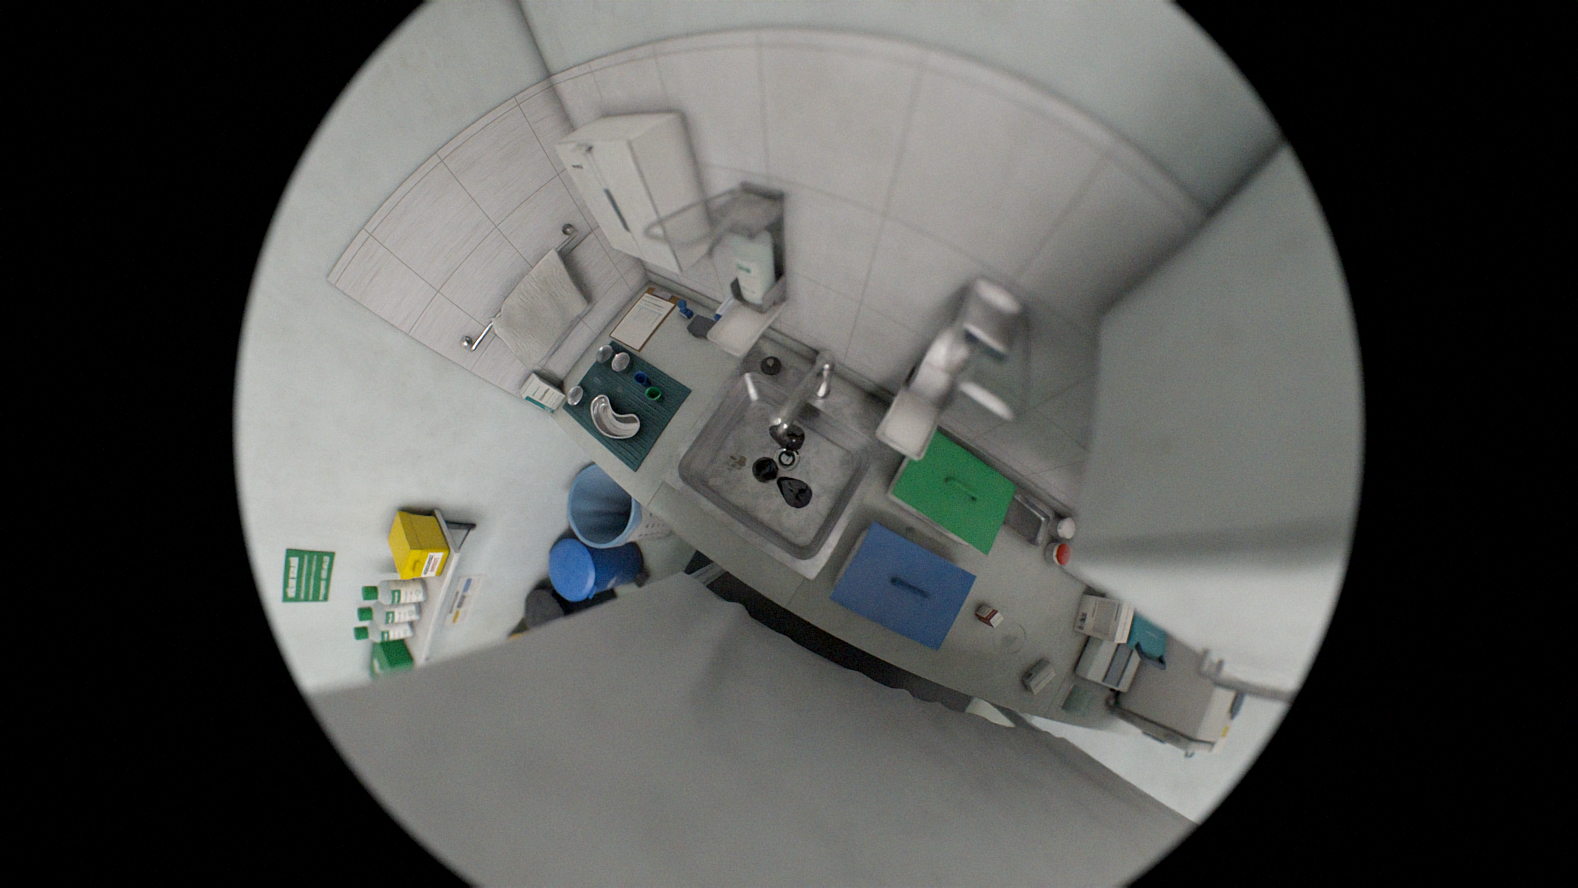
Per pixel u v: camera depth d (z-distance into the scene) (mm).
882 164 280
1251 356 60
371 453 288
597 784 109
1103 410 206
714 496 815
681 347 850
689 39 189
